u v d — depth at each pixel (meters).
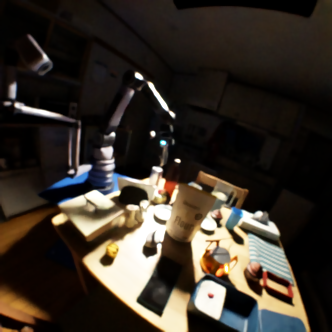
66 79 0.885
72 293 0.557
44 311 0.397
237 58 1.467
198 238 0.473
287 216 1.134
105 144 0.677
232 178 2.151
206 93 2.200
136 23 1.227
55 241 0.822
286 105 1.629
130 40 1.451
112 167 0.754
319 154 1.785
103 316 0.293
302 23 0.536
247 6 0.604
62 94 1.106
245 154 2.402
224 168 2.184
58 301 0.480
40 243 0.745
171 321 0.199
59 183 0.700
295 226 1.079
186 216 0.404
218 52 1.492
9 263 0.501
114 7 0.947
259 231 0.555
